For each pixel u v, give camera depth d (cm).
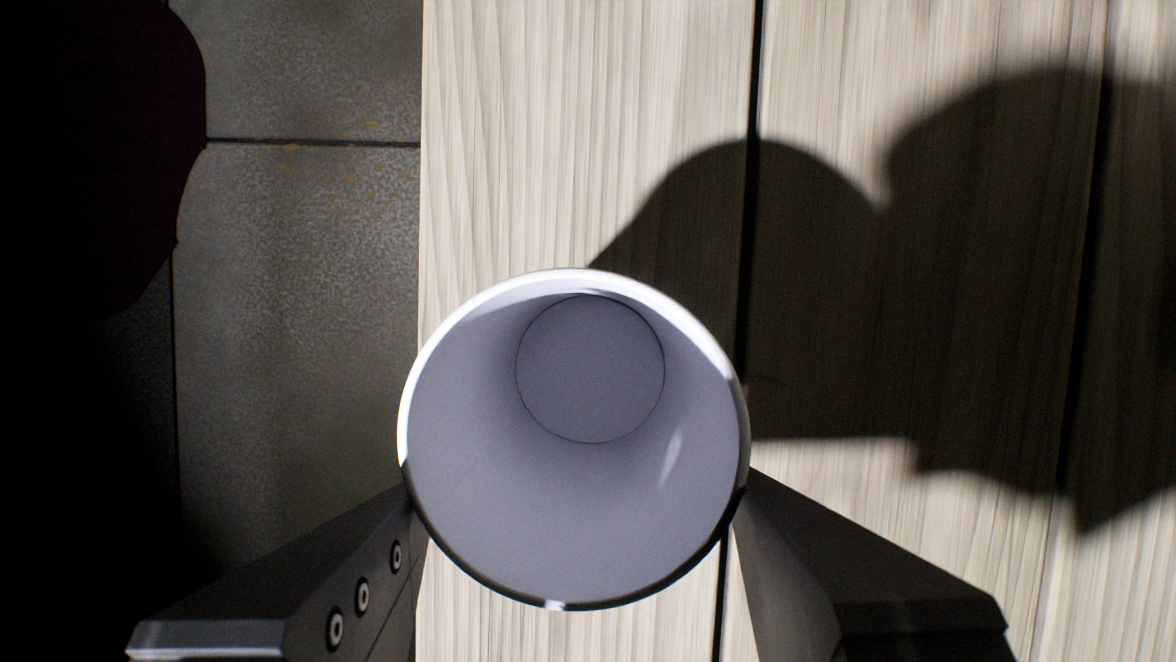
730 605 29.0
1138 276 26.4
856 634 10.0
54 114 115.9
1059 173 26.1
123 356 120.4
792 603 12.8
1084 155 26.0
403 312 116.4
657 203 27.2
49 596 115.2
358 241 115.5
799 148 26.6
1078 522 27.6
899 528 28.1
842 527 13.7
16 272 119.2
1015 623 28.2
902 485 27.9
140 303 119.1
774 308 27.4
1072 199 26.2
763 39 26.7
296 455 120.5
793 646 12.8
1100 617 28.0
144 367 120.4
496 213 27.6
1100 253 26.4
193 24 113.0
